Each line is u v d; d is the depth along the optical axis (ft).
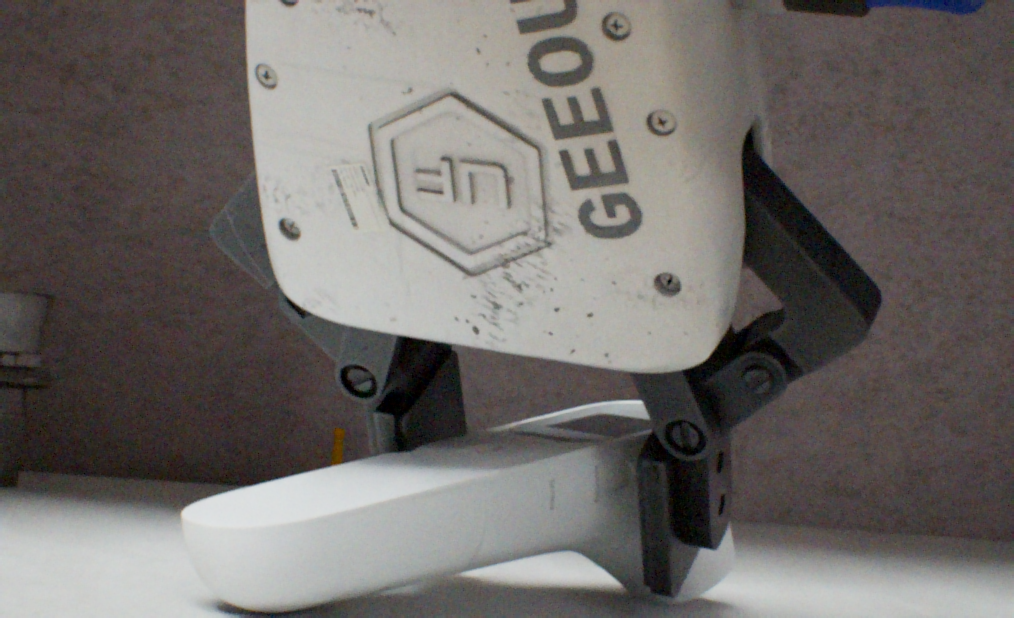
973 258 2.540
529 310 1.348
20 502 1.924
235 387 2.299
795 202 1.351
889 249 2.510
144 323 2.270
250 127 2.294
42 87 2.232
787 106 2.467
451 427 1.595
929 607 1.793
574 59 1.231
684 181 1.256
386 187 1.336
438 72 1.269
